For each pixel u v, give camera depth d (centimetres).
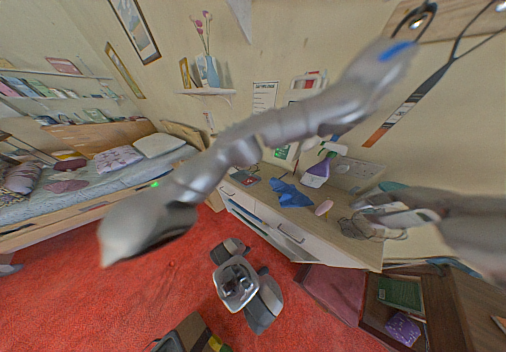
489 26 18.5
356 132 38.6
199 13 45.4
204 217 124.3
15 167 89.6
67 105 170.1
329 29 29.0
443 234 8.7
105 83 171.8
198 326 59.0
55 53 143.6
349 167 44.7
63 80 157.0
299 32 32.4
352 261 32.5
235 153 15.3
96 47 144.4
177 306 70.6
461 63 22.2
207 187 14.7
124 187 93.1
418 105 28.0
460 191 32.6
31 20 125.9
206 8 42.8
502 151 25.2
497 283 7.6
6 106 134.1
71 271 84.0
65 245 98.6
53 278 80.6
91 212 84.9
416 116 29.2
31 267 85.6
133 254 11.1
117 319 66.1
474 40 20.4
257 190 52.0
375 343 60.9
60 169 97.8
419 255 52.7
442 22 20.3
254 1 34.0
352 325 50.2
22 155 156.0
